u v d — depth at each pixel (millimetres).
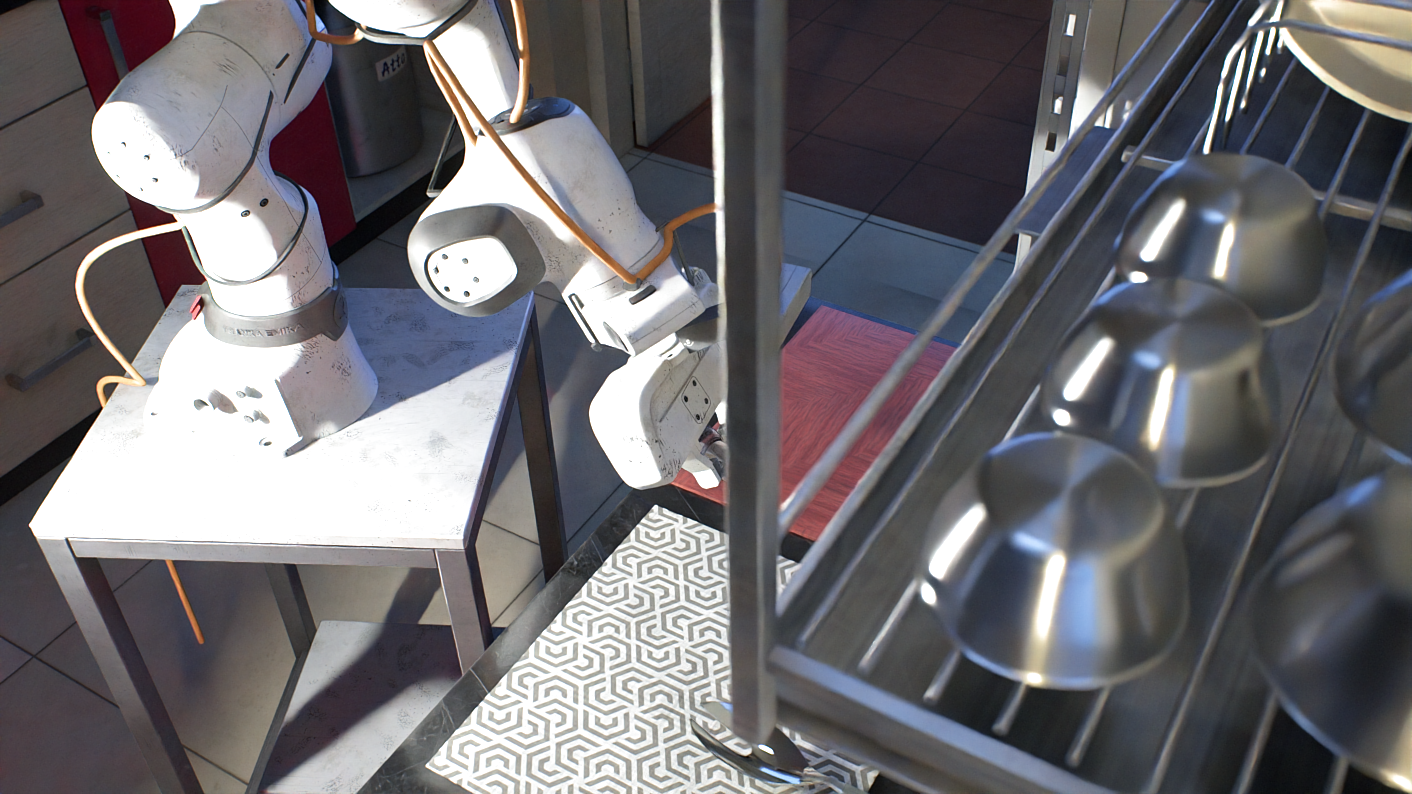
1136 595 404
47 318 2311
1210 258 543
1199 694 465
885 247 2994
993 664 419
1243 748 448
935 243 3002
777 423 374
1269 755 446
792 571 1091
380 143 3016
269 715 2051
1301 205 544
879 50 3755
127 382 1362
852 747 454
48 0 2128
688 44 3366
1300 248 542
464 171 978
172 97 1037
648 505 1156
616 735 972
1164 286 502
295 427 1275
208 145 1052
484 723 984
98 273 2373
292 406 1264
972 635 420
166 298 2523
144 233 1220
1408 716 374
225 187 1093
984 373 532
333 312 1257
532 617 1062
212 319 1240
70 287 2332
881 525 469
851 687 420
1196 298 496
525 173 863
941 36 3813
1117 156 727
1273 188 554
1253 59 669
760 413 362
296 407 1267
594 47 3116
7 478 2414
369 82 2923
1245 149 661
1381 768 385
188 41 1088
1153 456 476
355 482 1249
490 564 2282
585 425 2553
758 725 449
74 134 2244
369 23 930
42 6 2122
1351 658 384
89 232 2337
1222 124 773
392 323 1439
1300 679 399
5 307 2234
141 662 1374
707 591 1077
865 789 933
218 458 1279
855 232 3044
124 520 1217
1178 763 444
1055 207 675
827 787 935
